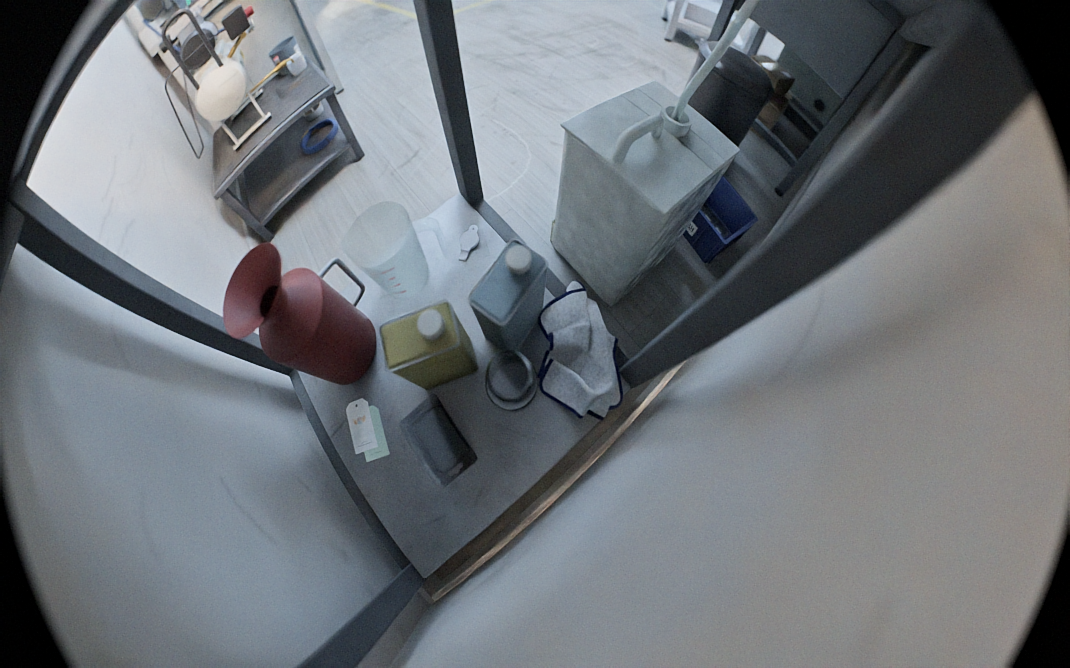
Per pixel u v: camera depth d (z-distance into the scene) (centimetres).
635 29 116.7
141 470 14.0
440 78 35.7
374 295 58.0
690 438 31.4
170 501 16.7
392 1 129.5
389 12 123.5
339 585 36.3
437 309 40.2
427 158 88.5
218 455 28.9
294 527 36.2
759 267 18.9
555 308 58.1
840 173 10.0
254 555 25.2
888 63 25.8
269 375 54.5
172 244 33.3
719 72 57.4
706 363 49.6
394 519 48.8
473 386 54.6
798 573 8.4
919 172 5.6
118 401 13.5
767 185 92.3
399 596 37.5
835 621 5.2
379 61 105.7
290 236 81.8
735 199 76.6
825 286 25.4
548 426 53.5
